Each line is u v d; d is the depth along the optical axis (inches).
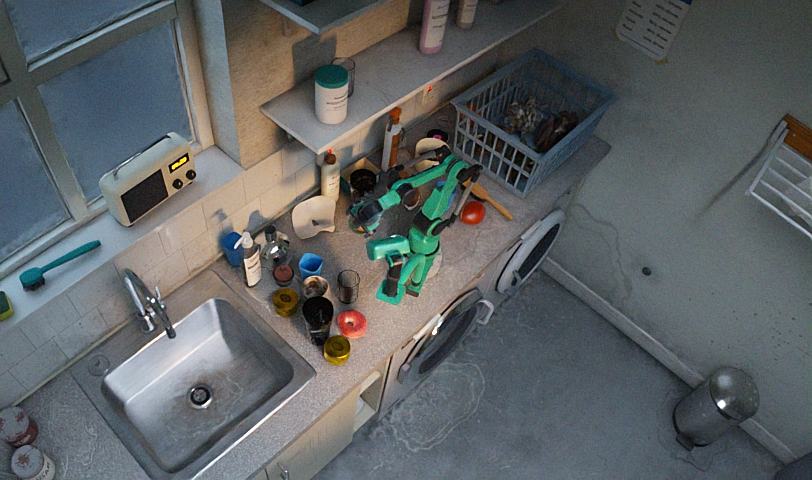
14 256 57.60
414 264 60.98
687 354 103.33
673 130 80.84
